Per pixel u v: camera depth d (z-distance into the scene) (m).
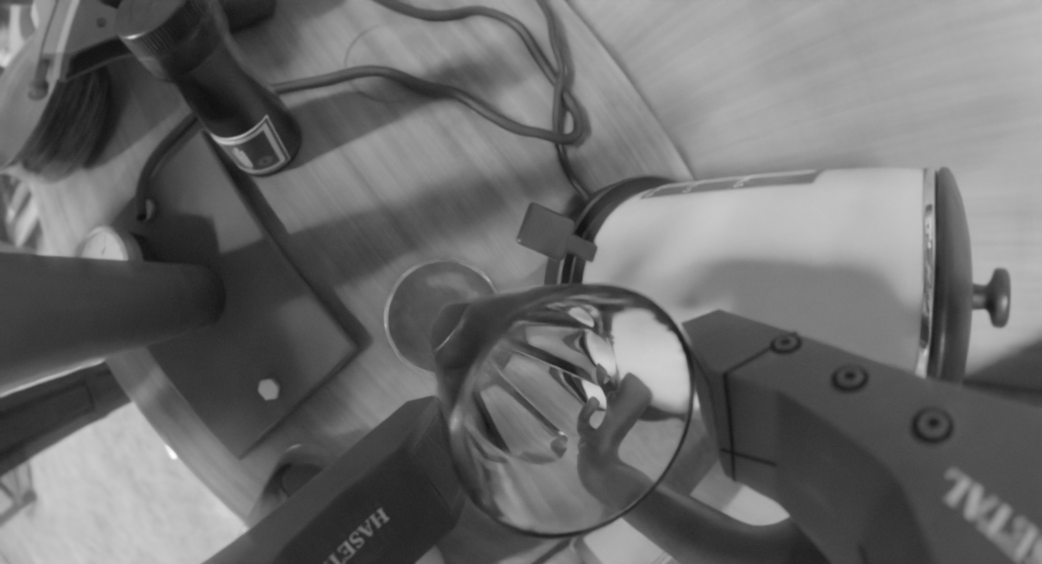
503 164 0.235
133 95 0.140
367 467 0.061
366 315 0.210
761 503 0.284
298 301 0.185
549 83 0.245
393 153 0.212
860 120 0.162
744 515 0.287
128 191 0.148
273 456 0.189
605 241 0.209
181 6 0.052
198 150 0.158
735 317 0.061
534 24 0.239
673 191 0.188
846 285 0.084
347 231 0.205
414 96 0.214
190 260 0.160
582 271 0.221
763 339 0.050
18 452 0.079
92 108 0.103
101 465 0.663
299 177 0.193
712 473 0.361
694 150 0.317
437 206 0.222
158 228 0.151
